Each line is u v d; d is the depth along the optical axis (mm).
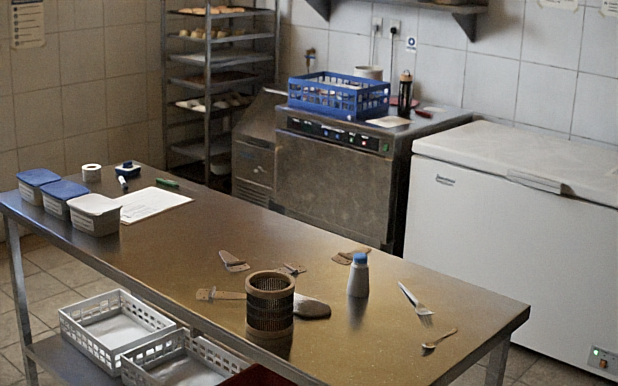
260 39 4962
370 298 1936
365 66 4217
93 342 2646
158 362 2680
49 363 2661
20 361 3078
